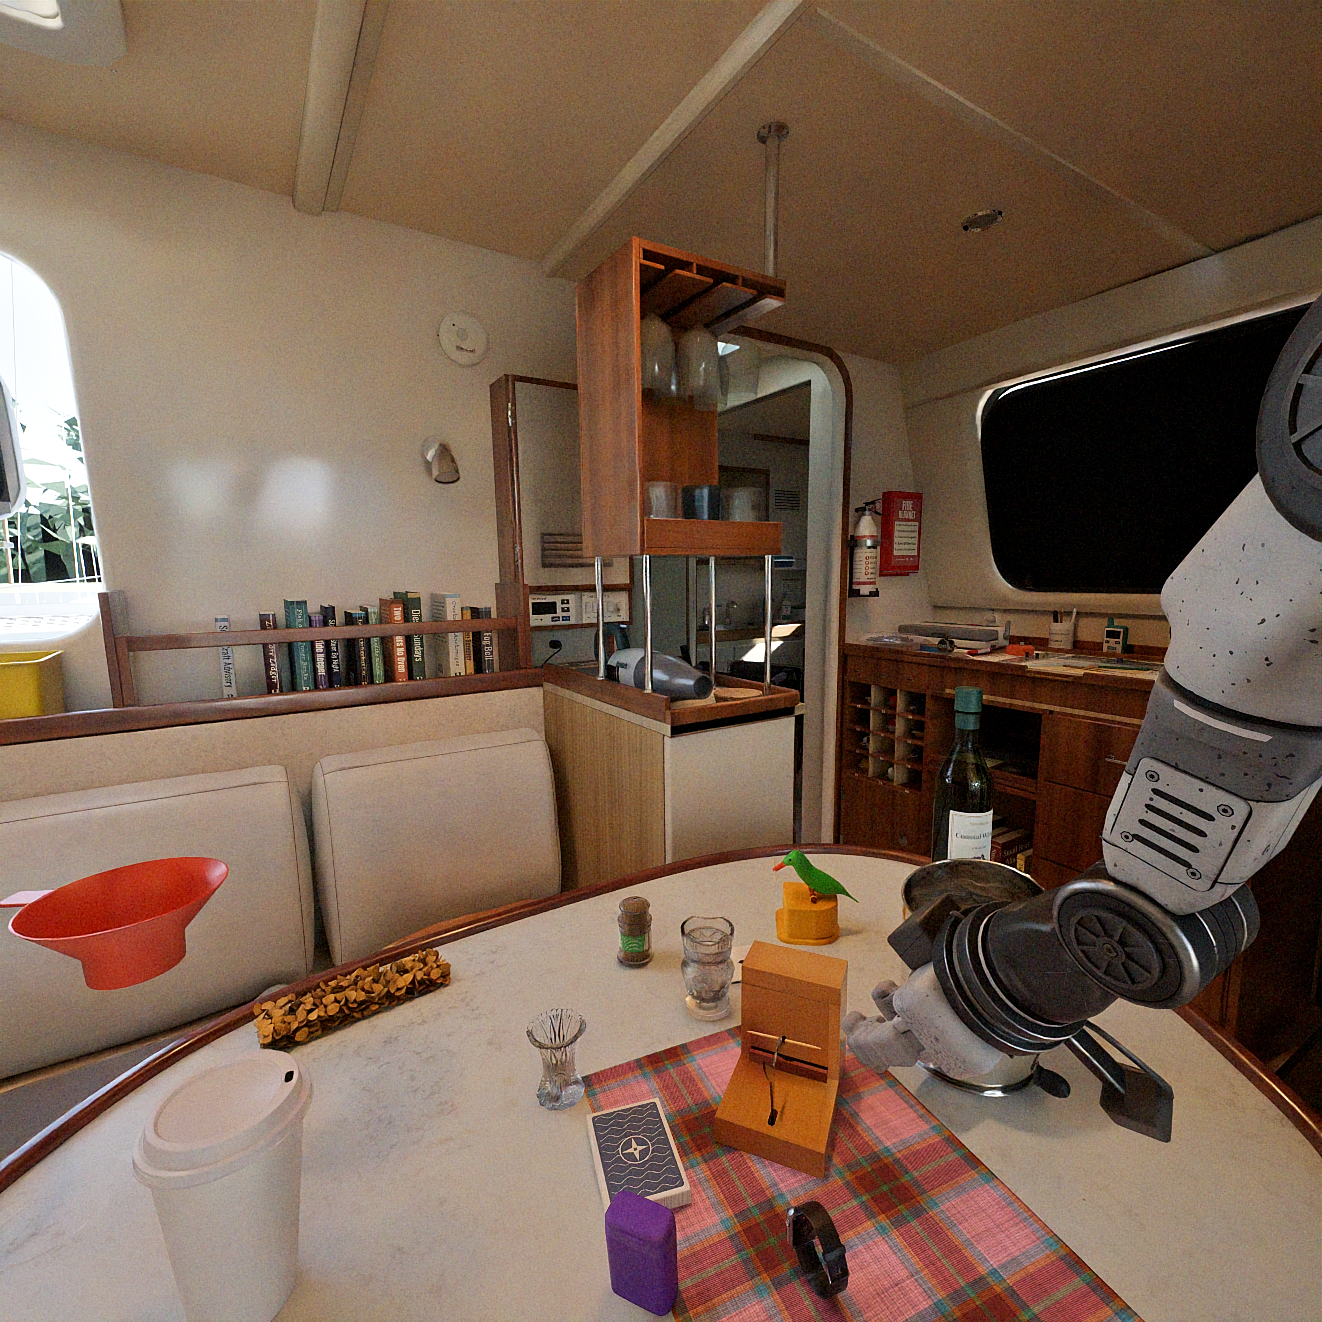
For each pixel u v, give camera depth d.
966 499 2.361
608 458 1.165
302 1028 0.673
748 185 1.323
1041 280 1.758
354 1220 0.493
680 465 1.369
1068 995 0.288
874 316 1.957
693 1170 0.525
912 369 2.346
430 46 1.012
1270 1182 0.519
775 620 3.856
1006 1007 0.316
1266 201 1.438
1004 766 1.993
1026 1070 0.603
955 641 2.323
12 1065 1.004
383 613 1.510
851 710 2.416
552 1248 0.470
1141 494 1.959
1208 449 1.799
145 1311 0.440
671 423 1.346
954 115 1.142
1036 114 1.152
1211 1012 1.547
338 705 1.331
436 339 1.553
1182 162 1.296
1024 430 2.152
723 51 1.034
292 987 0.746
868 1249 0.466
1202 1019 0.680
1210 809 0.222
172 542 1.338
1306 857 1.662
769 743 1.237
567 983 0.761
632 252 1.041
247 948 1.141
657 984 0.757
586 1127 0.567
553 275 1.667
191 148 1.230
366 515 1.517
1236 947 0.252
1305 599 0.177
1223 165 1.310
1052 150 1.245
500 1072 0.630
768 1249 0.466
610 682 1.275
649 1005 0.721
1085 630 2.199
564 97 1.118
